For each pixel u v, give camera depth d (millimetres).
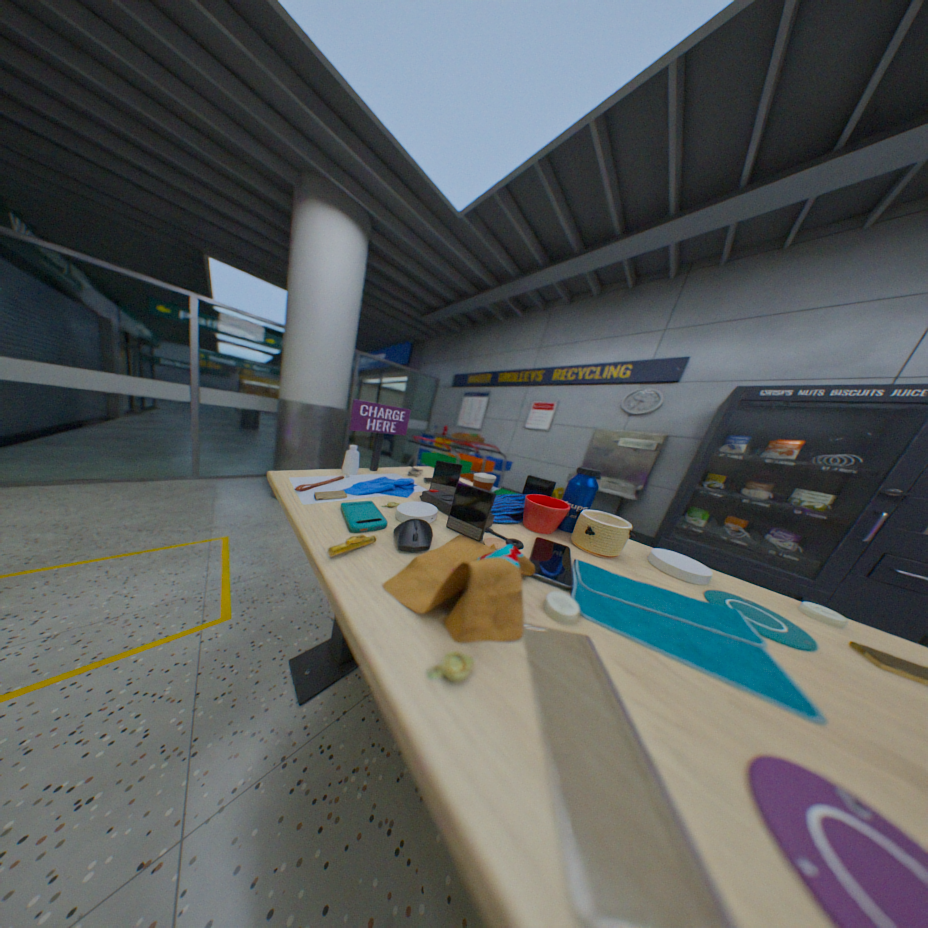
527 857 118
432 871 479
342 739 651
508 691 194
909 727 214
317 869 463
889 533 942
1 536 1204
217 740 614
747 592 409
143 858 448
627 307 2161
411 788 582
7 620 821
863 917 114
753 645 284
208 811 508
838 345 1415
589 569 394
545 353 2708
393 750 644
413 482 769
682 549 1364
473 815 129
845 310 1401
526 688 198
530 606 295
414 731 160
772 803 149
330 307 1857
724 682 231
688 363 1872
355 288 1968
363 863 476
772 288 1589
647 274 2061
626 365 2127
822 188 1160
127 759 561
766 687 231
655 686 217
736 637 291
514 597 253
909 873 129
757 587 432
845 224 1404
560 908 107
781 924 111
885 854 135
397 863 482
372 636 224
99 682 693
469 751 154
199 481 2298
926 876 129
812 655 284
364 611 250
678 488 1837
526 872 114
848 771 174
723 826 138
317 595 1132
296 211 1681
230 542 1433
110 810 492
